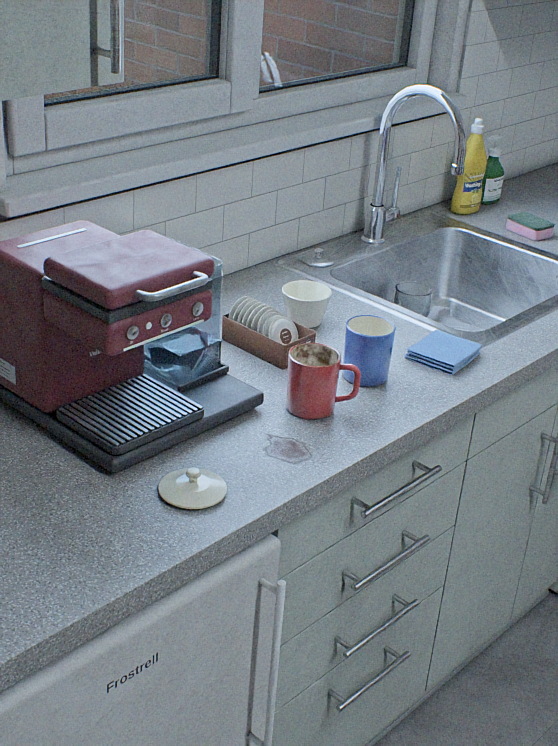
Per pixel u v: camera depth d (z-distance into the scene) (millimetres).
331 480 1516
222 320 1853
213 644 1448
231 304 2002
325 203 2275
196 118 1962
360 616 1840
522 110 2738
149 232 1522
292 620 1668
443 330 1956
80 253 1436
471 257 2453
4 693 1195
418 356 1837
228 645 1478
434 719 2333
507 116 2694
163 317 1420
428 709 2358
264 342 1795
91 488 1446
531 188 2762
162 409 1579
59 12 1247
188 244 2011
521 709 2378
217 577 1402
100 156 1859
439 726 2317
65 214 1767
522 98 2715
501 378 1813
